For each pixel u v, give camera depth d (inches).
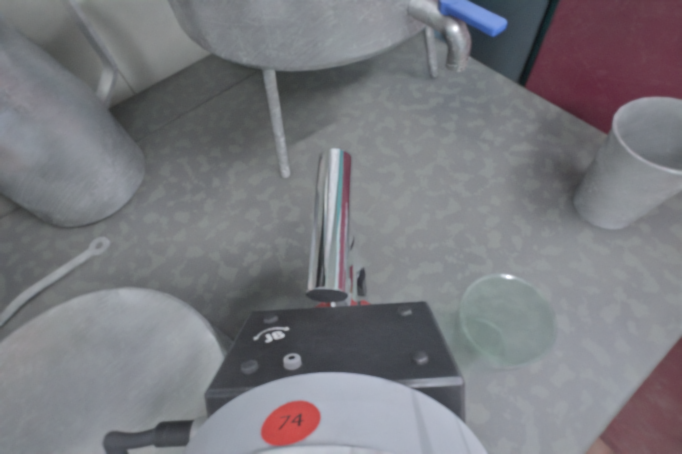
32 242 15.10
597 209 12.62
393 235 13.81
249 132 17.16
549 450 10.08
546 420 10.43
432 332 6.10
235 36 10.29
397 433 3.17
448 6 9.17
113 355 9.50
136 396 8.93
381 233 13.90
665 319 11.51
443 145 15.76
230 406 3.85
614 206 12.02
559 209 13.74
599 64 15.57
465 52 9.78
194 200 15.45
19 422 8.88
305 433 3.07
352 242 7.53
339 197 6.86
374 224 14.12
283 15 9.43
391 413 3.39
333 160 7.27
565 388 10.79
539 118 16.05
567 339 11.45
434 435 3.34
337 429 3.11
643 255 12.58
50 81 11.96
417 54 18.92
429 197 14.51
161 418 8.66
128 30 17.21
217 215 14.96
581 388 10.75
